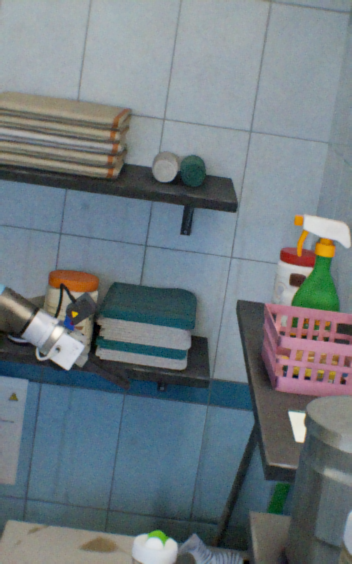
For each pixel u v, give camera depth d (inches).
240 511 139.26
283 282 102.33
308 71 130.32
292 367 83.42
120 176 122.74
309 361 85.36
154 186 119.79
